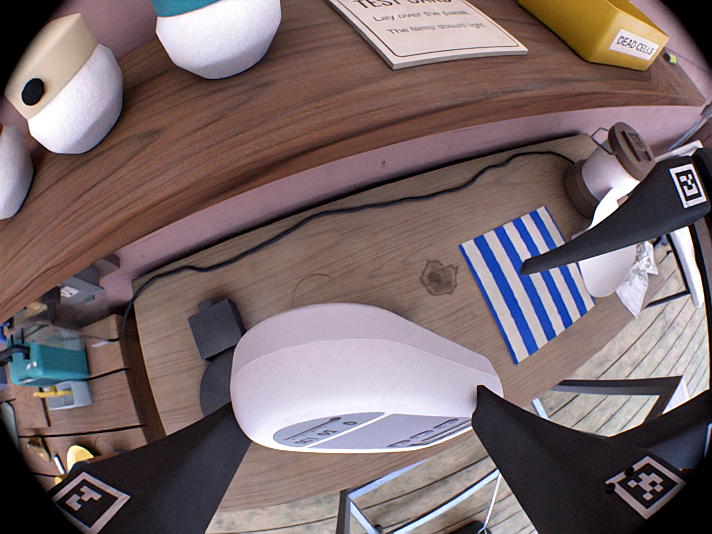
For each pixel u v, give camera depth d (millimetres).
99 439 358
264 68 119
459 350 122
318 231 461
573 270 449
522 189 497
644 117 596
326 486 342
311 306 88
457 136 451
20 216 94
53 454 314
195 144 105
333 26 132
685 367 1186
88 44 66
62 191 99
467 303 431
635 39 112
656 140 924
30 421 317
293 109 110
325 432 87
